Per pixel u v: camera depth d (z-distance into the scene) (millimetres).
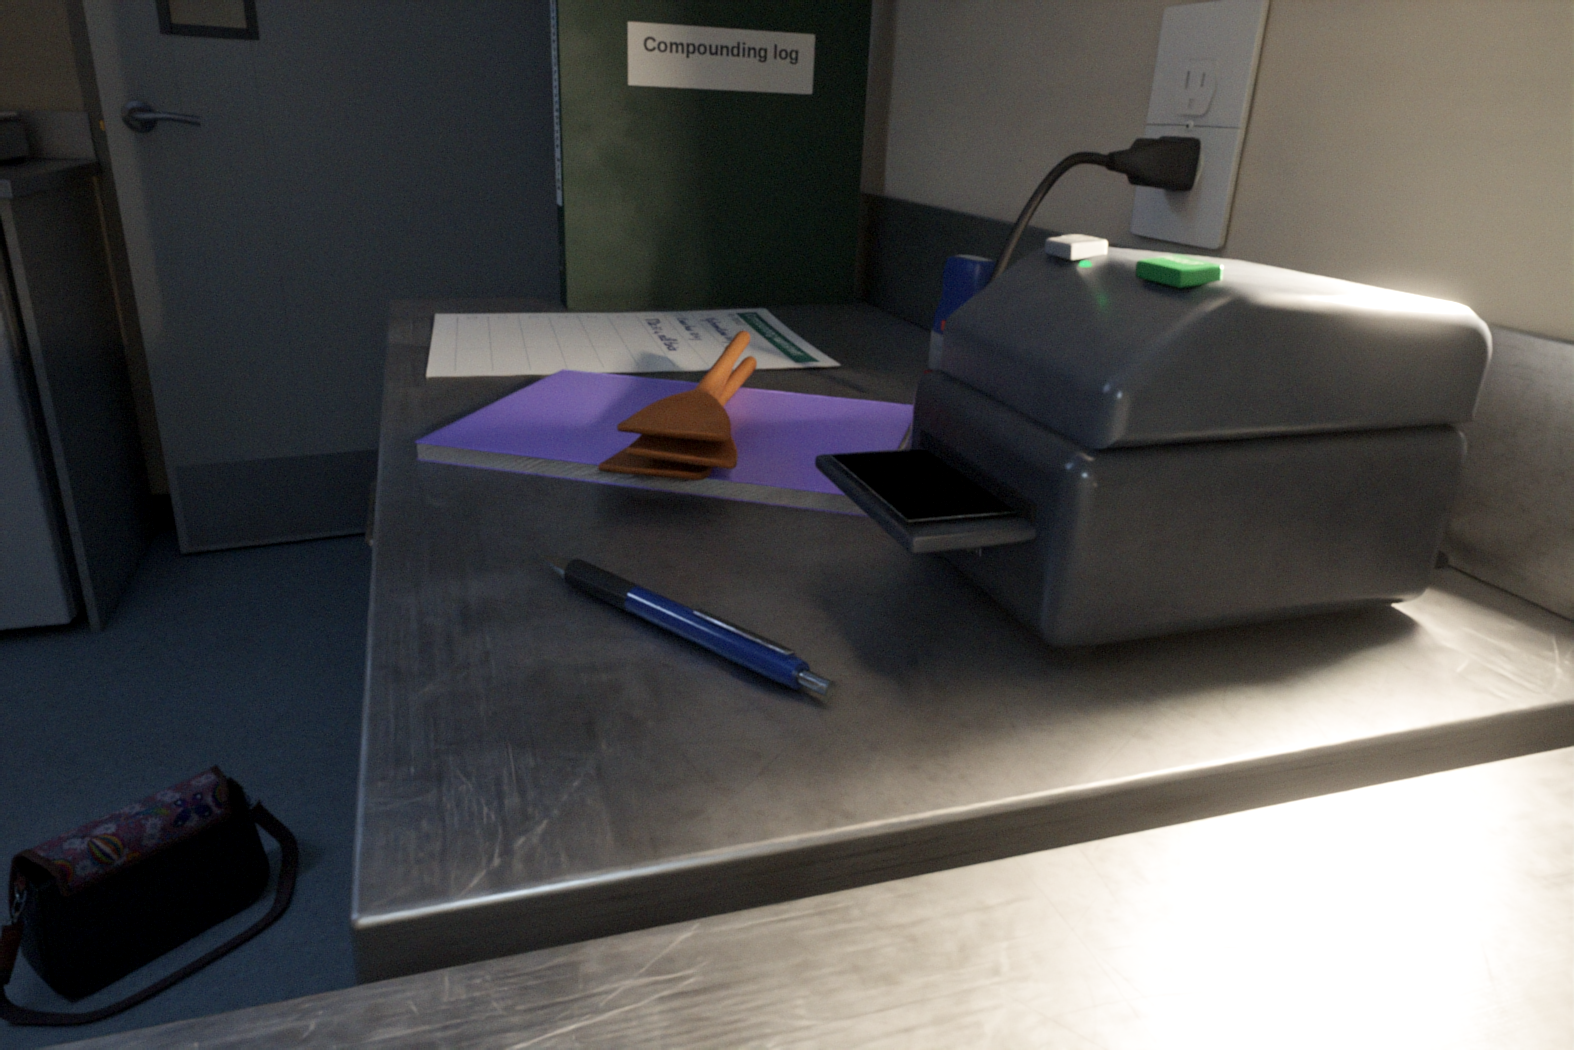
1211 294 327
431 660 341
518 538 438
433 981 217
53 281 2087
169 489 2689
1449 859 268
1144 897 250
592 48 855
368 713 311
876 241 985
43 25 2278
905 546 337
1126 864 261
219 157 2322
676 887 257
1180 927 241
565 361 733
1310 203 517
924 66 887
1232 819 280
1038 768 298
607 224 907
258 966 1387
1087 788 291
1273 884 256
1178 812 304
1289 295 330
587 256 911
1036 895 249
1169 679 349
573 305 922
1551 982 230
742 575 413
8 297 1974
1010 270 415
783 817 273
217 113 2292
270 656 2144
